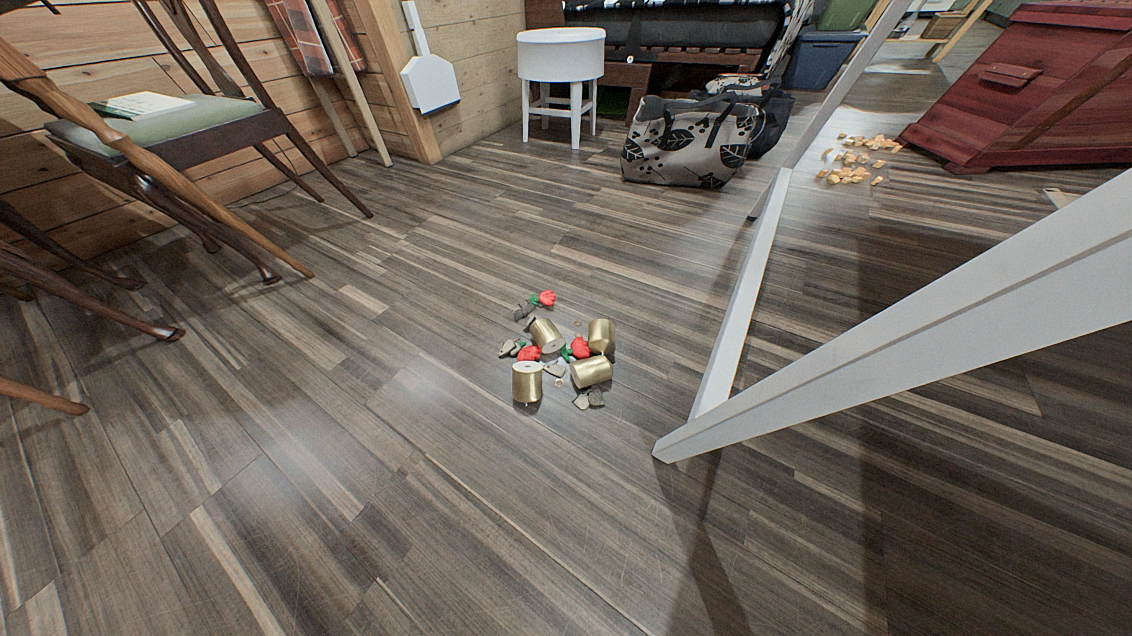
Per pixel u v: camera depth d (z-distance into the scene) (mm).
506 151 1648
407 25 1197
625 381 676
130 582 481
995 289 120
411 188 1397
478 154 1640
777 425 266
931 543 464
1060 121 1054
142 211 1180
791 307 796
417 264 1005
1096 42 908
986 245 923
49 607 466
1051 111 1029
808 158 1397
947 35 2417
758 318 777
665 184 1280
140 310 920
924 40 2470
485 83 1639
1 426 679
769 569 453
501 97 1781
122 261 1108
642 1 1371
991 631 401
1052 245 109
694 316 793
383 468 578
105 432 657
